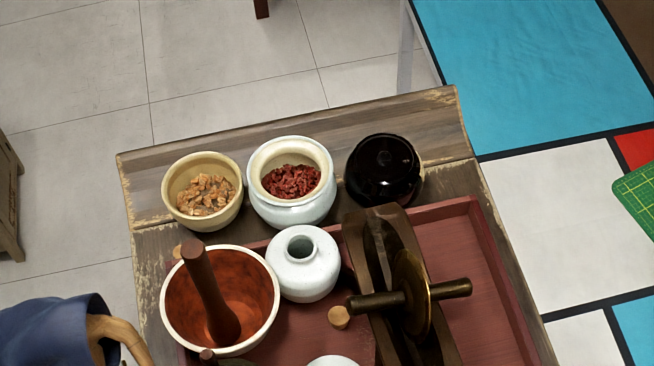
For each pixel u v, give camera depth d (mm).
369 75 2631
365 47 2707
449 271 1088
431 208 1104
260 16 2796
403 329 1009
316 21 2791
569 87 1626
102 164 2459
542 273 1378
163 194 1085
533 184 1488
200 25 2804
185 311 1014
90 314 791
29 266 2251
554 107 1596
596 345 1294
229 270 1033
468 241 1114
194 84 2638
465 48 1699
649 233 1411
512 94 1619
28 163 2473
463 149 1214
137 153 1172
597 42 1701
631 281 1360
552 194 1473
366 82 2613
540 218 1444
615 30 1722
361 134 1211
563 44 1699
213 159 1129
